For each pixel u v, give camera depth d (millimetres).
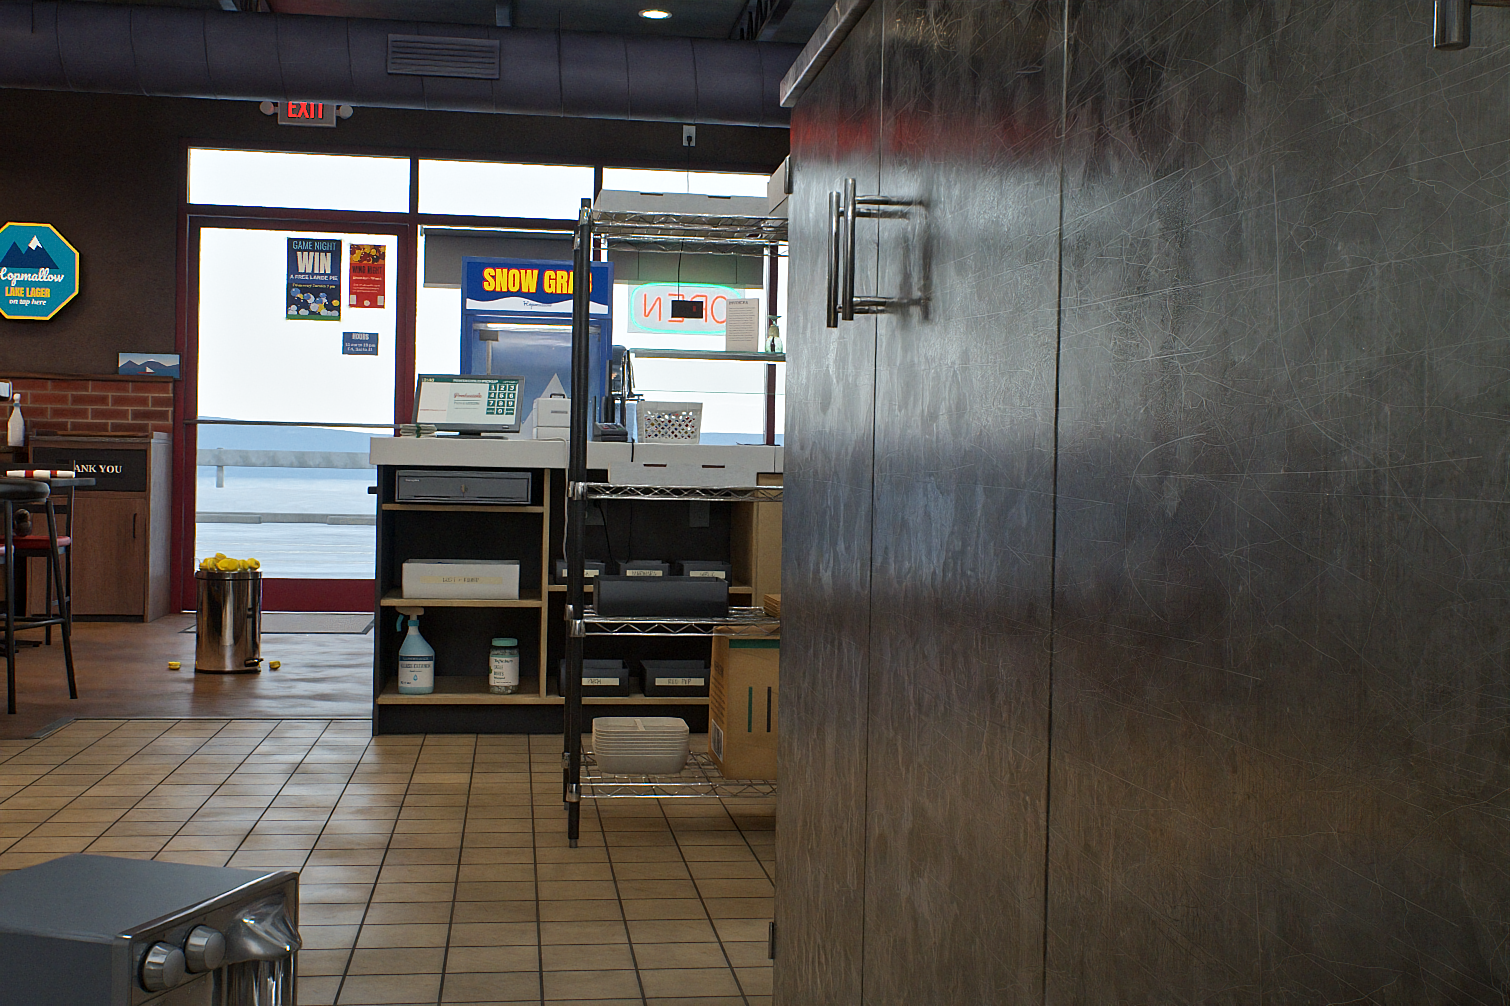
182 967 1922
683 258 9909
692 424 5835
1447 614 674
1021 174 1257
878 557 1722
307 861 3607
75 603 8884
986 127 1354
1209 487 906
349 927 3096
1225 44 897
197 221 9538
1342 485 761
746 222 3902
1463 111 670
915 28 1605
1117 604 1040
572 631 3774
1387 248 726
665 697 5458
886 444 1695
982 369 1351
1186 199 945
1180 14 959
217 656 6794
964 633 1390
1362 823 738
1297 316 808
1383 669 722
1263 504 841
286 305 9628
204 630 6809
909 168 1619
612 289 8947
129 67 7368
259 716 5676
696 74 7672
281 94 7538
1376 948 724
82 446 8880
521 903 3292
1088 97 1112
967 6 1419
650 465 3862
